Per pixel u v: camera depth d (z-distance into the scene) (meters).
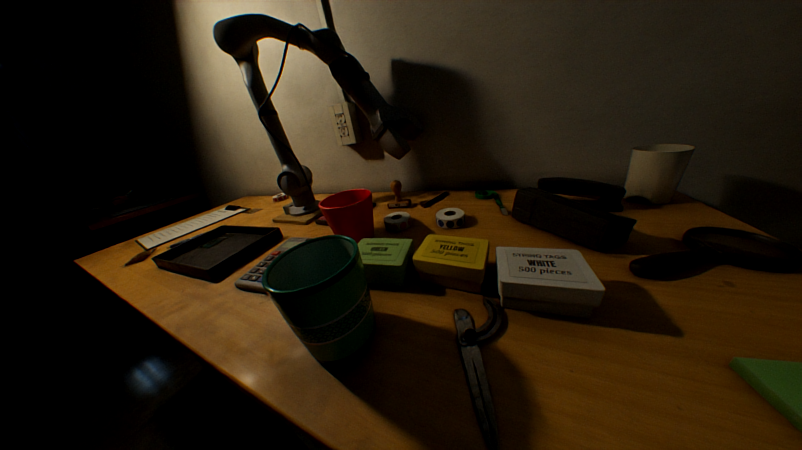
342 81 0.501
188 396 1.006
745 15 0.311
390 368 0.195
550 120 0.474
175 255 0.510
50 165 3.056
